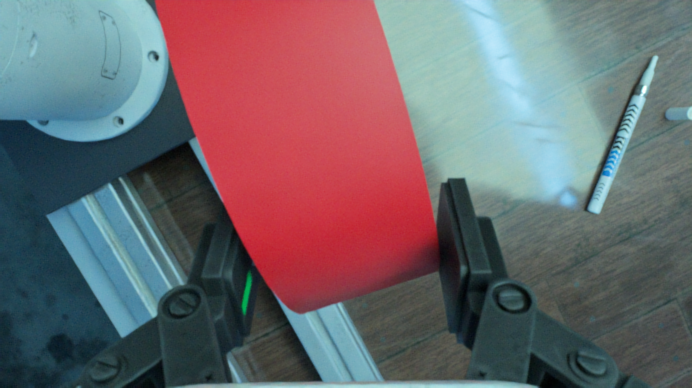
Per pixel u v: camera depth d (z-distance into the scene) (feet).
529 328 0.375
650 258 1.493
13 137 1.243
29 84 0.810
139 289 1.330
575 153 1.444
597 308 1.509
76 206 1.290
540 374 0.386
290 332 1.491
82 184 1.264
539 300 1.500
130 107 1.210
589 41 1.402
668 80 1.423
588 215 1.470
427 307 1.493
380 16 1.377
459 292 0.430
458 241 0.439
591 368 0.361
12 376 4.345
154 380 0.392
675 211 1.476
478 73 1.405
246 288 0.469
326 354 1.364
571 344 0.384
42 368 4.343
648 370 1.541
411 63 1.396
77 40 0.892
